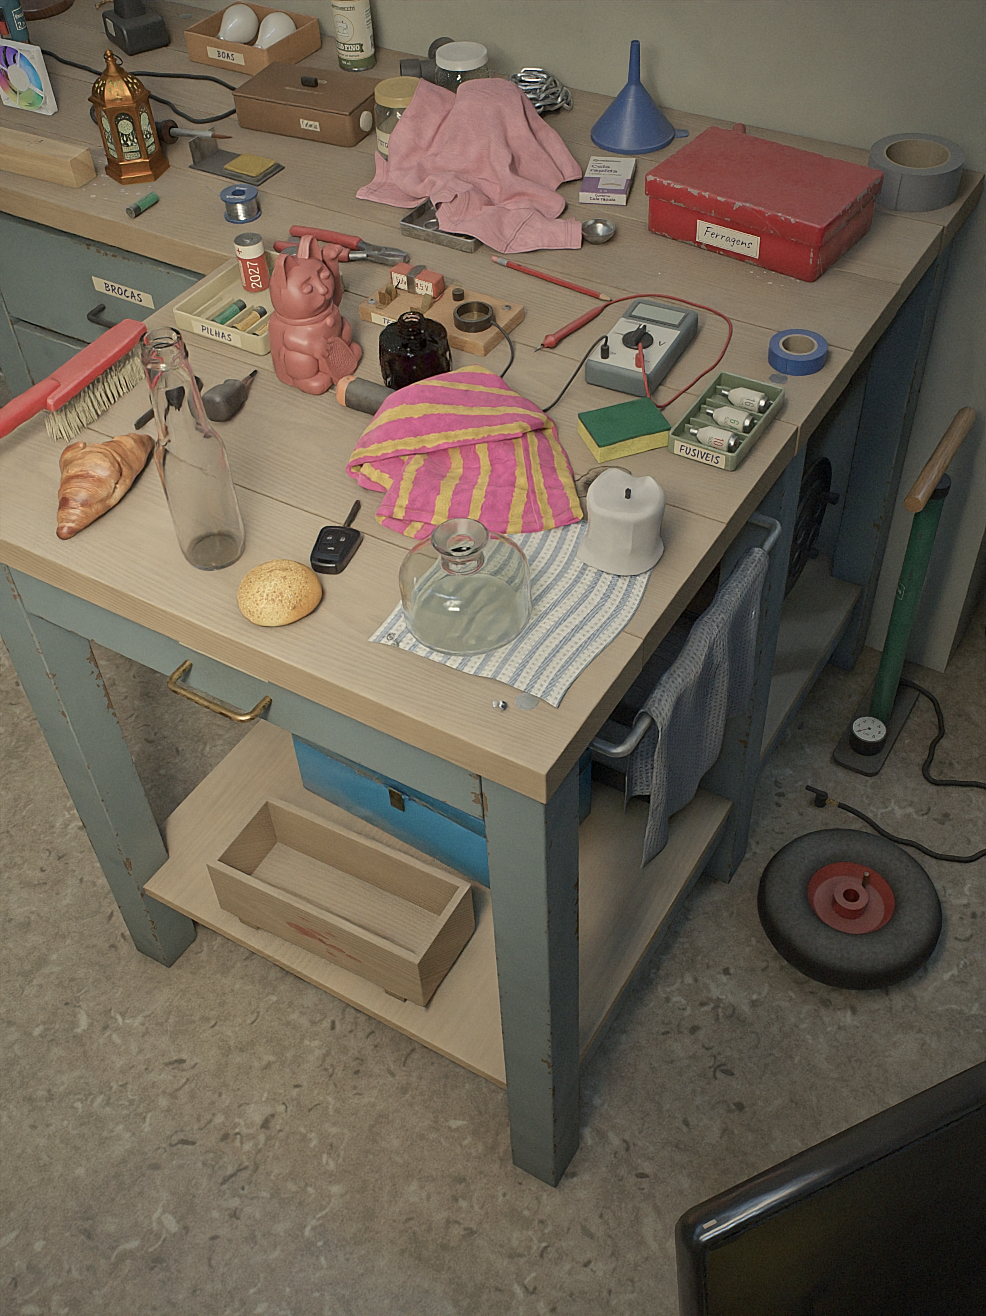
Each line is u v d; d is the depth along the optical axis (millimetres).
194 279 1794
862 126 1795
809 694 2309
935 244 1651
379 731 1228
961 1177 829
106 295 1915
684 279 1594
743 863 2070
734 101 1866
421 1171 1753
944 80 1704
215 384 1478
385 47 2110
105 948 2007
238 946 2000
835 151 1805
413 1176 1748
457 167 1734
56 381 1374
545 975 1364
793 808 2140
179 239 1706
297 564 1219
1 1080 1866
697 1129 1778
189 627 1226
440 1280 1657
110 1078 1861
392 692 1145
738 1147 1759
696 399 1387
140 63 2095
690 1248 765
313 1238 1699
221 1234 1707
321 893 1795
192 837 1897
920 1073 1822
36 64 1922
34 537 1306
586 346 1503
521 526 1282
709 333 1511
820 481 2045
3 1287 1673
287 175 1817
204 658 1314
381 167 1783
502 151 1697
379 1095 1828
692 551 1256
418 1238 1693
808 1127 1775
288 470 1365
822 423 2131
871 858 1979
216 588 1245
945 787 2158
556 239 1649
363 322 1555
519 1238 1689
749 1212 771
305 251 1398
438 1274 1662
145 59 2105
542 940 1319
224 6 2225
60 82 2055
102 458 1304
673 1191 1722
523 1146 1693
